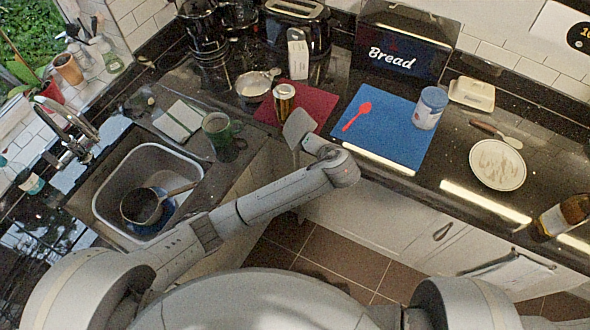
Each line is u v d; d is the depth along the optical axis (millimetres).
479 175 1006
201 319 282
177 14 1158
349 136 1100
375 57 1168
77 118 766
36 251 872
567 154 1059
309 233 1857
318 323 287
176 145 1107
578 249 878
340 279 1720
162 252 578
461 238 1109
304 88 1210
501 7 667
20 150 1022
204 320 282
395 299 1657
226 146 1087
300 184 740
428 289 398
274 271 344
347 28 1368
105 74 1202
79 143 1002
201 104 1183
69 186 1011
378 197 1180
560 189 988
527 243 898
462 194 988
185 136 1091
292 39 1212
